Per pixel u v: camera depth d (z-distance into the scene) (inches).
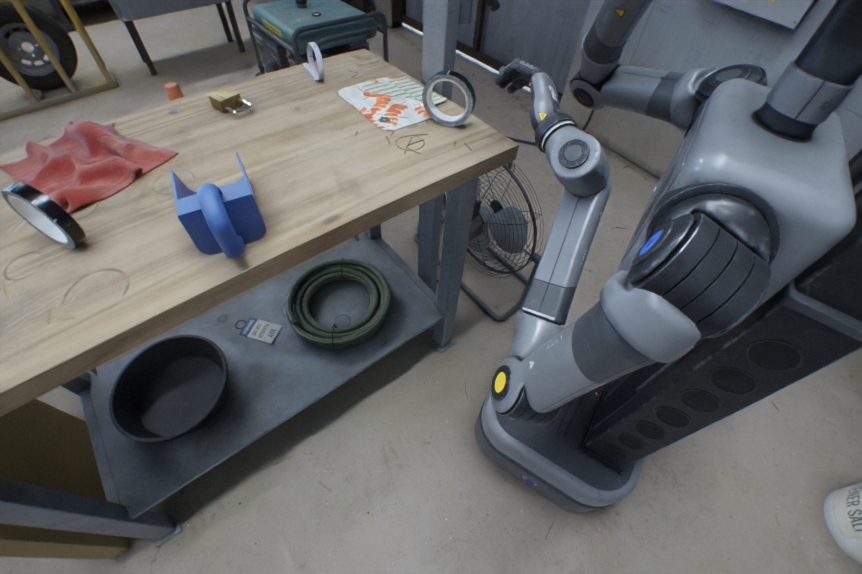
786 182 13.39
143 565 37.99
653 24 70.79
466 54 119.91
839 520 42.38
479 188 53.23
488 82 111.09
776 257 14.73
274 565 39.11
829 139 15.64
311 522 41.92
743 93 17.82
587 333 16.46
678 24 67.52
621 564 40.90
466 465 46.82
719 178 14.20
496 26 107.38
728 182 14.10
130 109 93.36
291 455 46.21
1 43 84.41
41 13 84.87
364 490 44.38
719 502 45.22
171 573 37.81
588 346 16.39
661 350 14.07
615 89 28.46
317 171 26.60
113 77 101.02
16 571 36.44
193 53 115.54
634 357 15.07
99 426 38.41
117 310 18.85
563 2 88.85
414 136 29.96
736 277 12.15
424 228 50.85
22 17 79.81
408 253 67.61
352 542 41.00
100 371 42.12
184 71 107.48
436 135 30.22
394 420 49.75
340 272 51.43
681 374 24.59
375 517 42.70
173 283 20.10
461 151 29.03
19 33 86.02
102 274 20.18
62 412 41.22
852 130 55.70
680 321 13.21
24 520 24.24
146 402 40.13
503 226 54.52
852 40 12.52
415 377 53.61
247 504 42.51
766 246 13.40
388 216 25.84
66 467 36.68
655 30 71.07
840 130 16.62
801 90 14.02
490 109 100.92
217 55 115.00
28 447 33.23
